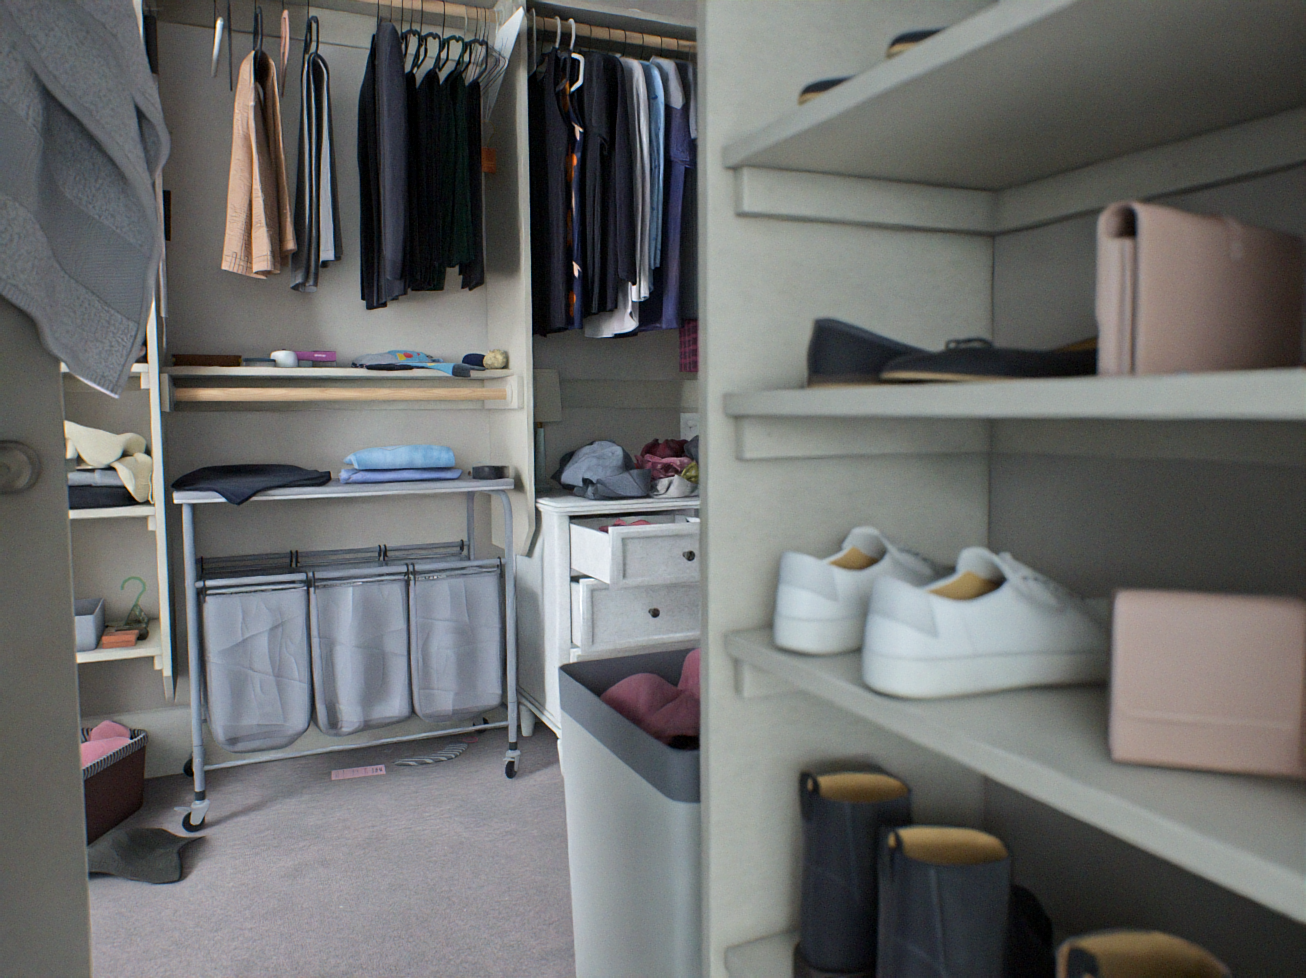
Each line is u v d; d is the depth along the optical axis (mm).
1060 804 522
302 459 2778
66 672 1253
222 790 2563
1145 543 820
